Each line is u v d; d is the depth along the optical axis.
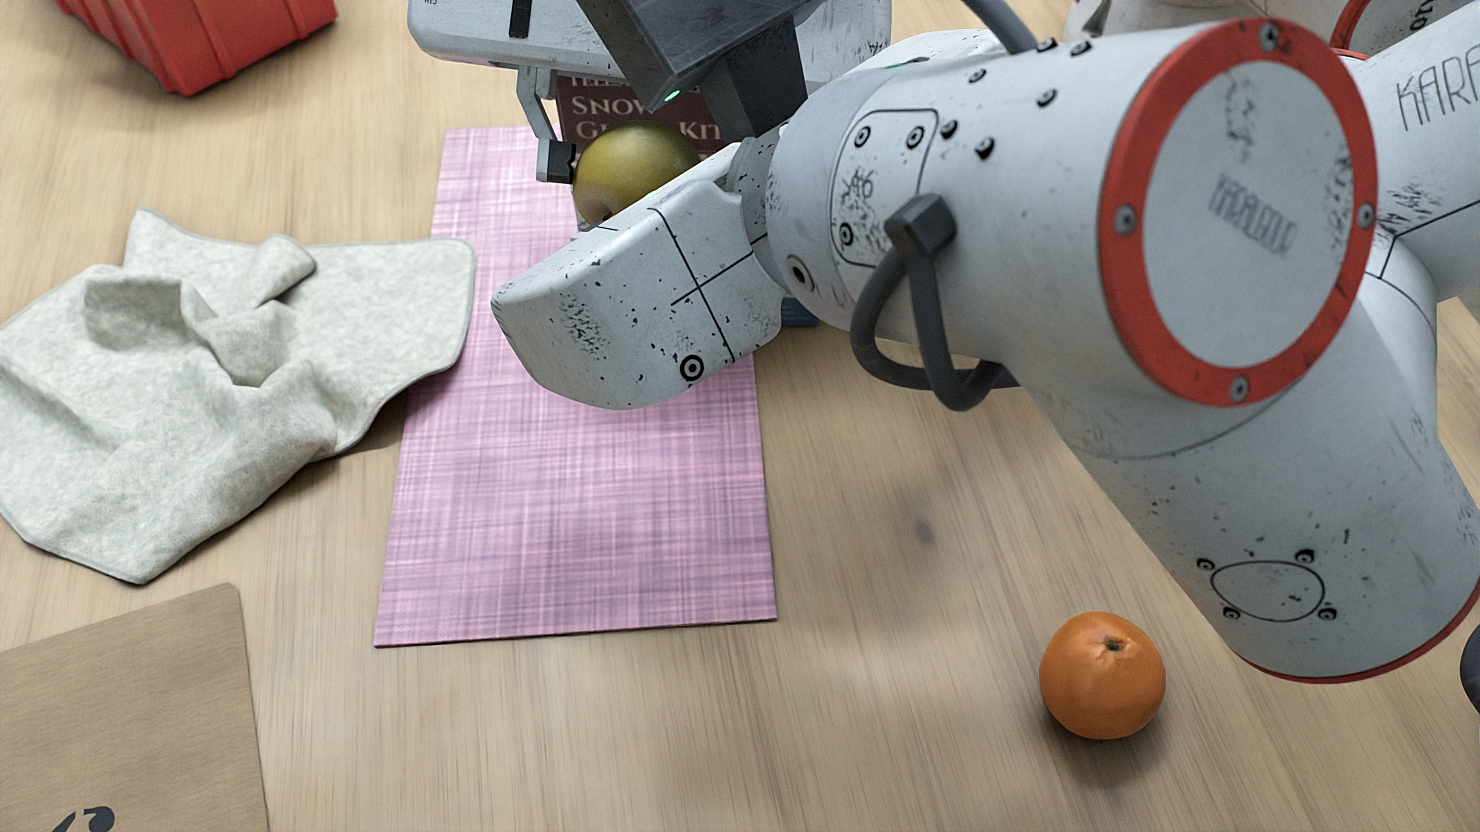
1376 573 0.305
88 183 0.850
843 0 0.499
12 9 0.988
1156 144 0.232
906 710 0.591
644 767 0.575
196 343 0.747
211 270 0.787
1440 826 0.550
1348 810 0.555
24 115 0.900
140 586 0.644
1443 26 0.336
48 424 0.708
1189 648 0.608
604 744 0.583
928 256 0.271
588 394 0.385
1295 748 0.574
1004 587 0.632
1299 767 0.568
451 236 0.804
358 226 0.816
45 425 0.709
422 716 0.594
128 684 0.607
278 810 0.566
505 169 0.845
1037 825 0.554
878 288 0.296
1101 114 0.237
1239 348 0.253
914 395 0.714
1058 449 0.687
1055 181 0.244
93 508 0.662
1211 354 0.250
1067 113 0.246
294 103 0.902
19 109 0.904
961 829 0.554
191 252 0.796
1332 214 0.260
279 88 0.913
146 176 0.853
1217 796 0.561
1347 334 0.280
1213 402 0.253
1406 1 0.672
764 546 0.648
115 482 0.669
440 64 0.928
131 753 0.584
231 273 0.787
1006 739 0.580
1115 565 0.639
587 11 0.374
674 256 0.366
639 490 0.672
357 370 0.695
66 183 0.850
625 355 0.368
